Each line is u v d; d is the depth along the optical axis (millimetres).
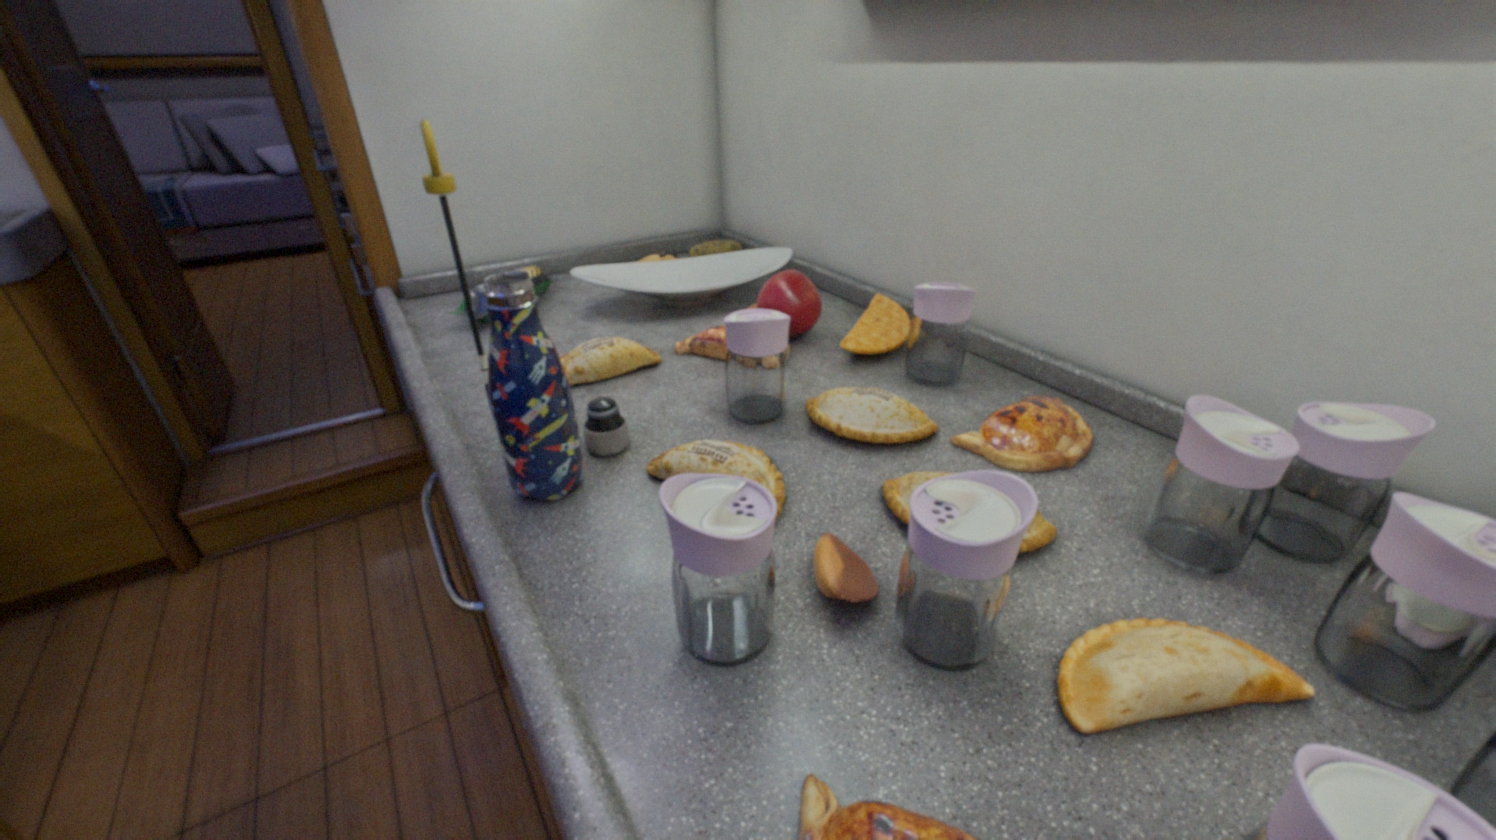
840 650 407
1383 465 421
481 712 1405
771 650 408
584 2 987
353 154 911
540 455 515
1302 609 432
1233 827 311
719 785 333
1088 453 603
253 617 1655
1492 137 409
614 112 1079
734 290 1036
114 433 1590
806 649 408
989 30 680
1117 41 578
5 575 1584
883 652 405
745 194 1173
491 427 660
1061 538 498
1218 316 570
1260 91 502
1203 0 516
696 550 348
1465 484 464
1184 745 349
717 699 377
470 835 1182
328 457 1986
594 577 467
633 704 375
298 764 1306
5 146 1505
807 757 345
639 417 674
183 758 1321
